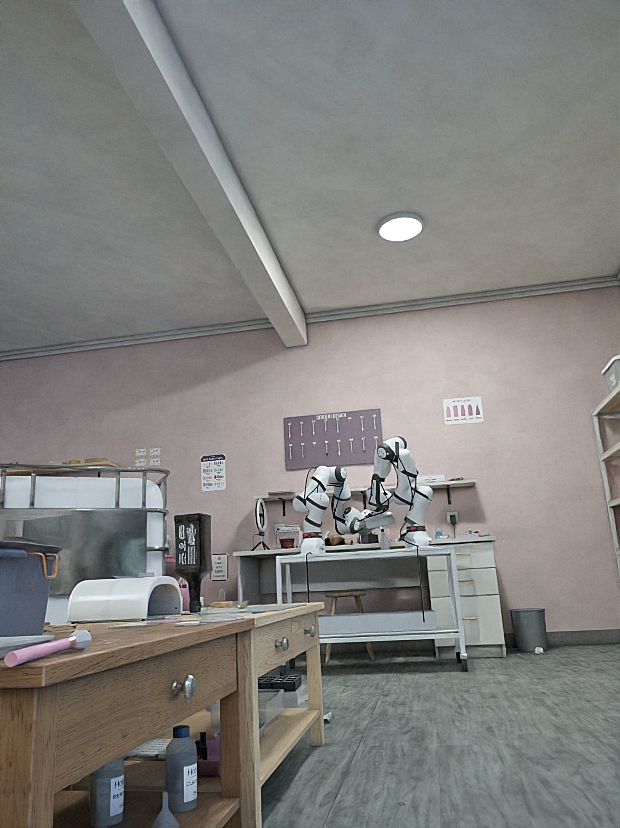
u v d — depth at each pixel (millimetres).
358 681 3372
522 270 4854
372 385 5213
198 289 4895
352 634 3666
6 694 641
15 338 5636
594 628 4464
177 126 2781
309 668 2131
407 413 5100
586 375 4907
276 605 2120
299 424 5234
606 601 4492
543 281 5055
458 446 4959
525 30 2701
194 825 1090
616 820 1324
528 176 3704
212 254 4394
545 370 4977
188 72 2834
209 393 5472
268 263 4151
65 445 5611
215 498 5228
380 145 3377
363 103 3073
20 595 932
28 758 620
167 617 1527
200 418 5430
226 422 5376
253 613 1549
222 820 1120
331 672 3765
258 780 1339
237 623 1237
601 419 4805
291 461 5169
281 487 5146
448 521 4824
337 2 2527
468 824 1347
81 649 746
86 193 3653
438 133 3307
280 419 5291
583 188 3847
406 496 3947
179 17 2558
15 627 916
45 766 637
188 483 5305
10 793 615
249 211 3756
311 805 1515
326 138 3303
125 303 5067
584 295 5065
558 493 4733
